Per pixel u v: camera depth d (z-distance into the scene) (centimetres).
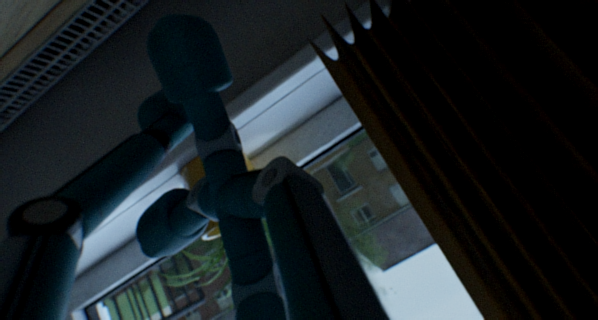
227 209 10.7
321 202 7.8
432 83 28.7
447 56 28.7
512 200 26.7
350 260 6.1
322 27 44.9
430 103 32.9
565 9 25.6
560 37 27.9
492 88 30.0
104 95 56.0
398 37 30.3
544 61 25.9
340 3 44.5
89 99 57.0
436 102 31.0
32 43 43.5
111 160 10.5
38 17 40.6
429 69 34.1
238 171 11.3
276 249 6.9
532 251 29.1
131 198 48.5
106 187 9.6
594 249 23.8
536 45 25.7
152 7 55.0
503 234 25.4
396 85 31.1
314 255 6.0
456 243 33.6
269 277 10.5
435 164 34.4
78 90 58.1
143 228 13.8
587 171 23.7
